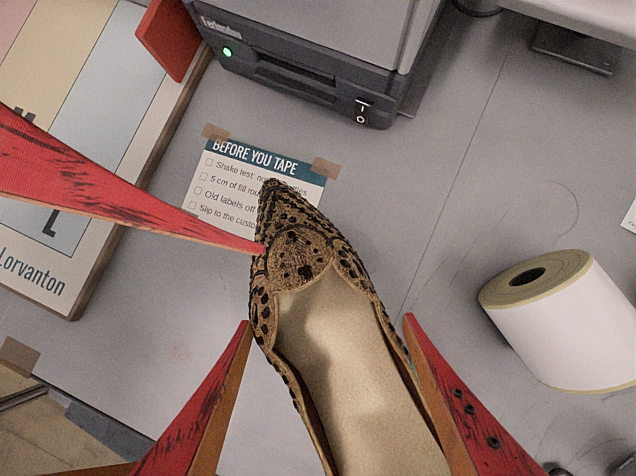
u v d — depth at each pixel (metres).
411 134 0.290
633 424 0.251
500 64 0.293
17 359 0.289
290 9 0.189
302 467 0.263
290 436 0.266
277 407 0.270
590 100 0.283
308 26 0.197
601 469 0.249
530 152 0.281
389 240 0.280
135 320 0.287
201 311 0.284
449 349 0.266
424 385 0.105
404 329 0.131
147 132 0.295
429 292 0.273
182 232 0.086
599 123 0.281
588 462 0.250
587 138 0.280
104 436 0.875
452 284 0.272
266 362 0.275
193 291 0.286
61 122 0.302
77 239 0.287
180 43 0.273
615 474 0.242
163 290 0.288
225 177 0.296
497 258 0.273
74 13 0.315
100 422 0.880
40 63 0.311
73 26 0.313
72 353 0.287
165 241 0.294
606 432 0.251
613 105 0.282
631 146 0.276
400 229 0.281
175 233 0.086
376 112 0.261
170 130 0.299
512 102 0.288
